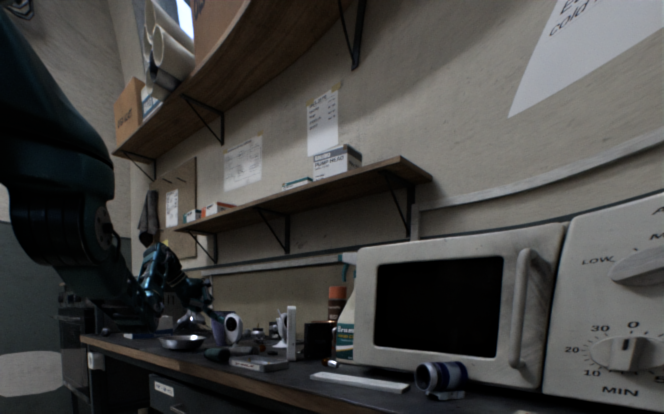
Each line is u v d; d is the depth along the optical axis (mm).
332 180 1062
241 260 1749
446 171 1011
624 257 451
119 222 2665
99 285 563
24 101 390
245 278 1737
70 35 2417
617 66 827
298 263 1446
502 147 915
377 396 554
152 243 2432
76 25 2441
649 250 435
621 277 435
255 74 1459
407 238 1119
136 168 2586
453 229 1012
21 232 447
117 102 2154
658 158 785
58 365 2473
